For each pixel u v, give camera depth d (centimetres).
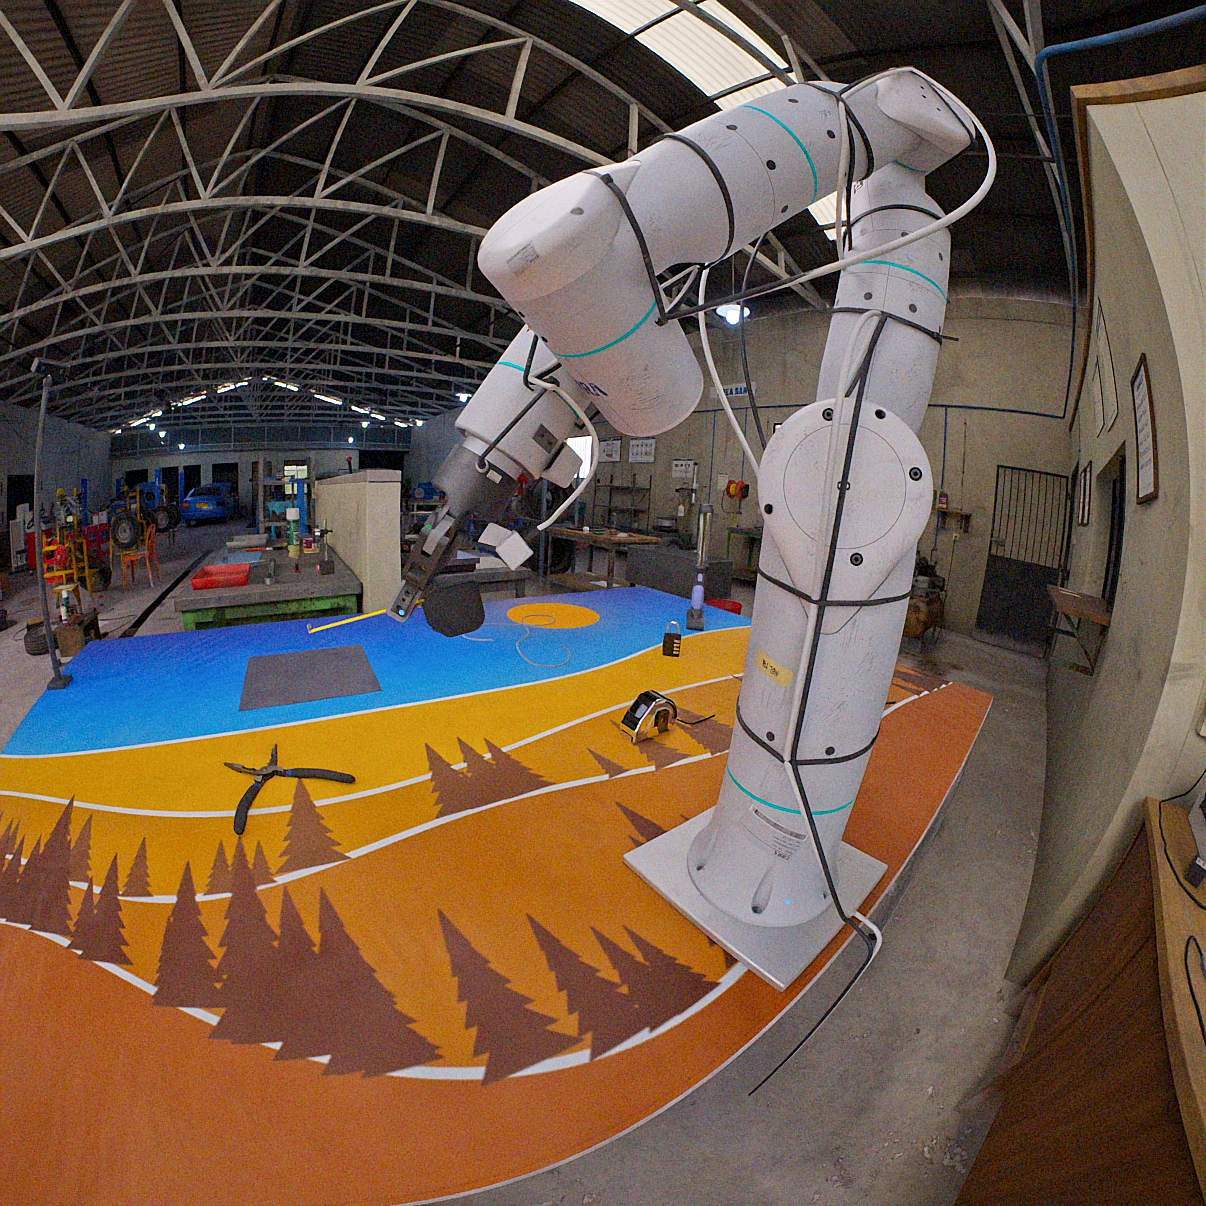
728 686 88.6
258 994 20.4
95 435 1039.9
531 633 115.4
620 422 38.3
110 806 31.9
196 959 20.5
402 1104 15.5
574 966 29.9
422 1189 8.3
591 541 470.9
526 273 23.4
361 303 881.0
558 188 23.0
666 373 33.0
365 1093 15.4
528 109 317.5
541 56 232.2
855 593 26.8
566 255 22.5
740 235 25.0
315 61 181.3
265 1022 18.1
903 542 24.5
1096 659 121.2
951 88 107.4
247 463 1709.8
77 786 31.3
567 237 21.6
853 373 29.9
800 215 389.9
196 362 1094.2
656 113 298.6
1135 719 58.3
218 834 35.9
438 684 81.6
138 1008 11.5
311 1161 7.3
